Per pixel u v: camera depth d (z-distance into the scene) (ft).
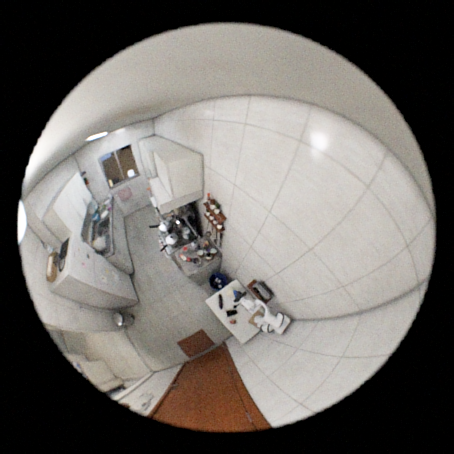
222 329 5.362
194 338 4.759
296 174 1.350
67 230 1.813
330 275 1.434
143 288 6.119
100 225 5.564
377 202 0.561
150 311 5.286
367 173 0.559
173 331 4.817
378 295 0.570
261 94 0.885
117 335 3.283
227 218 3.440
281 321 2.379
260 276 3.411
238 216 2.953
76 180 2.526
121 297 3.958
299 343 1.579
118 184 7.178
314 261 1.659
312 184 1.230
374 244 0.695
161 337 4.359
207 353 4.001
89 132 0.899
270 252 2.561
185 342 4.483
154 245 8.273
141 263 7.179
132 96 0.478
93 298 2.383
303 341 1.549
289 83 0.359
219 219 3.387
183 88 0.737
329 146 0.795
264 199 2.046
